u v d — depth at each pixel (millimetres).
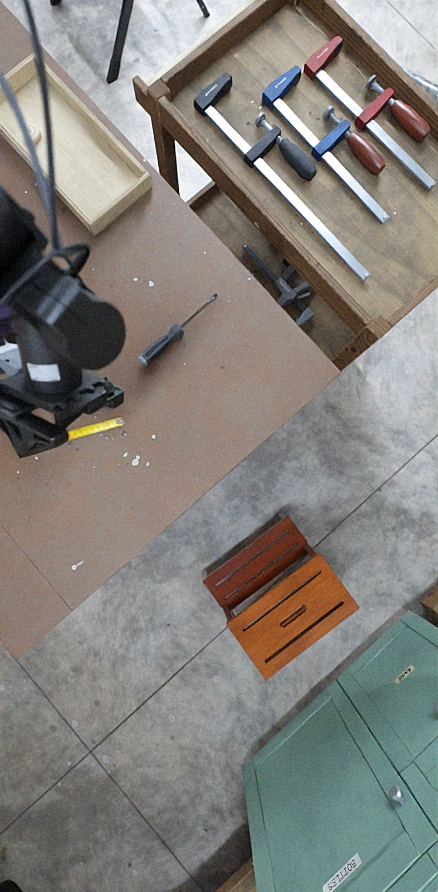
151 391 722
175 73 755
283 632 1135
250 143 781
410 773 928
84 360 295
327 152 765
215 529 1553
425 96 752
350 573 1540
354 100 788
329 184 775
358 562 1544
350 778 1040
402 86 764
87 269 740
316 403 1592
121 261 741
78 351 286
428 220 769
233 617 1149
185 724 1496
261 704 1502
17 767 1484
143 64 1707
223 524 1555
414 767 932
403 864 786
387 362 1606
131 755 1488
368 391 1596
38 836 1465
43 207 749
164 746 1490
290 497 1563
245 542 1549
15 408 372
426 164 778
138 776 1482
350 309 724
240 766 1485
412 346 1611
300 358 727
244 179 775
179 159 1673
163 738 1492
